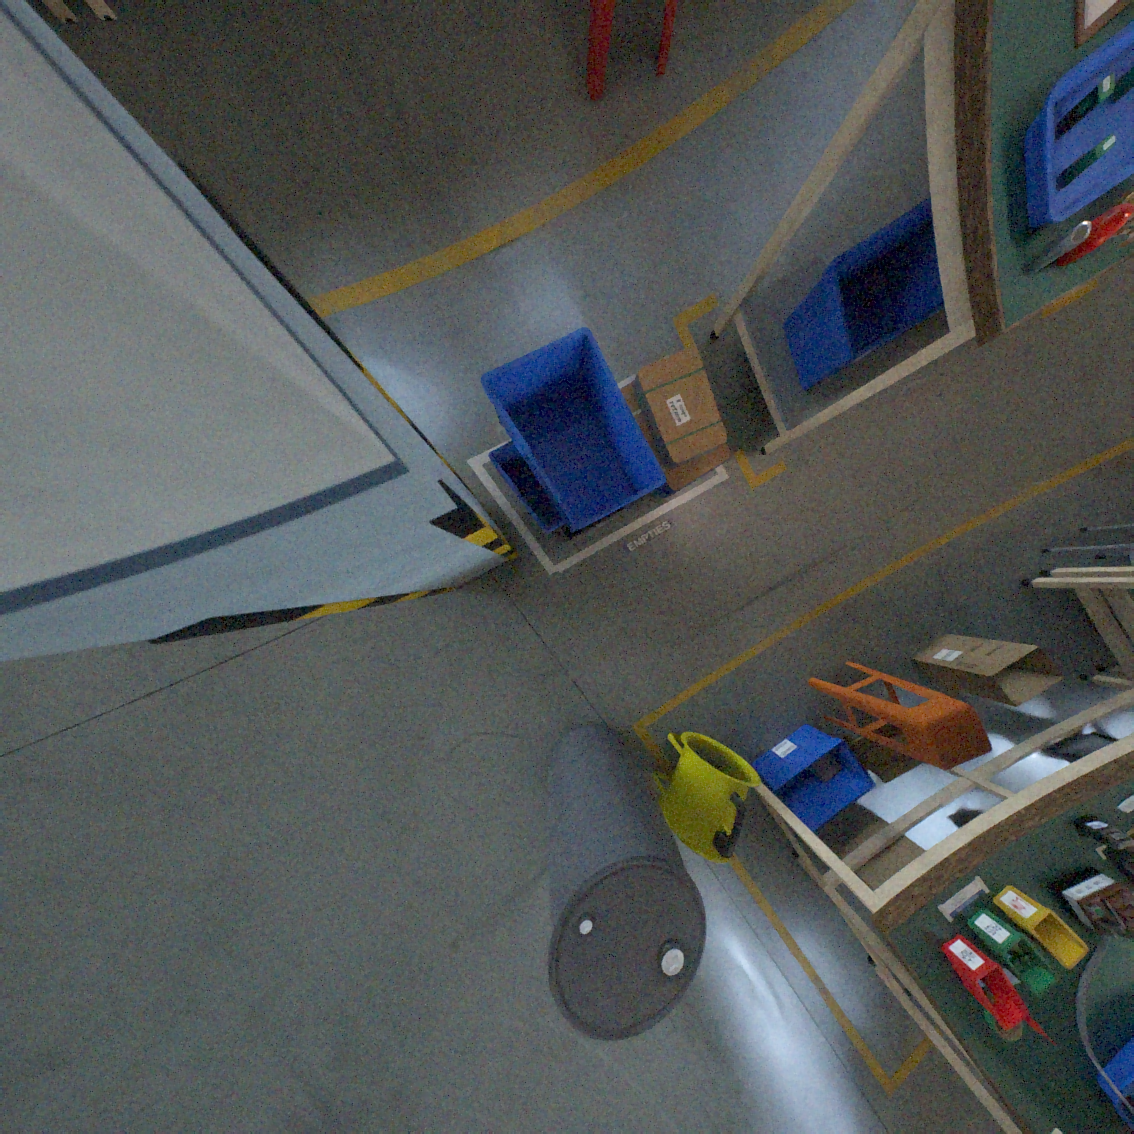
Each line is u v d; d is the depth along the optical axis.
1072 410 1.913
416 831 1.448
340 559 0.369
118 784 1.241
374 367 1.245
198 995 1.363
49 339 0.119
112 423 0.144
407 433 0.469
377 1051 1.511
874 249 1.248
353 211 1.210
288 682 1.290
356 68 1.199
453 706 1.423
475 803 1.489
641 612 1.564
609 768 1.200
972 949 1.019
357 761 1.369
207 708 1.255
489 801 1.502
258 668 1.268
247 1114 1.440
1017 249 0.854
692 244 1.439
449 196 1.257
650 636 1.587
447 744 1.435
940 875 1.045
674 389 1.204
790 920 1.910
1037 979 1.029
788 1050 1.947
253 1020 1.407
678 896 0.887
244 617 0.392
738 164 1.448
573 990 0.845
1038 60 0.807
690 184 1.417
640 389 1.194
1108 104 0.844
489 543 0.705
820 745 1.679
